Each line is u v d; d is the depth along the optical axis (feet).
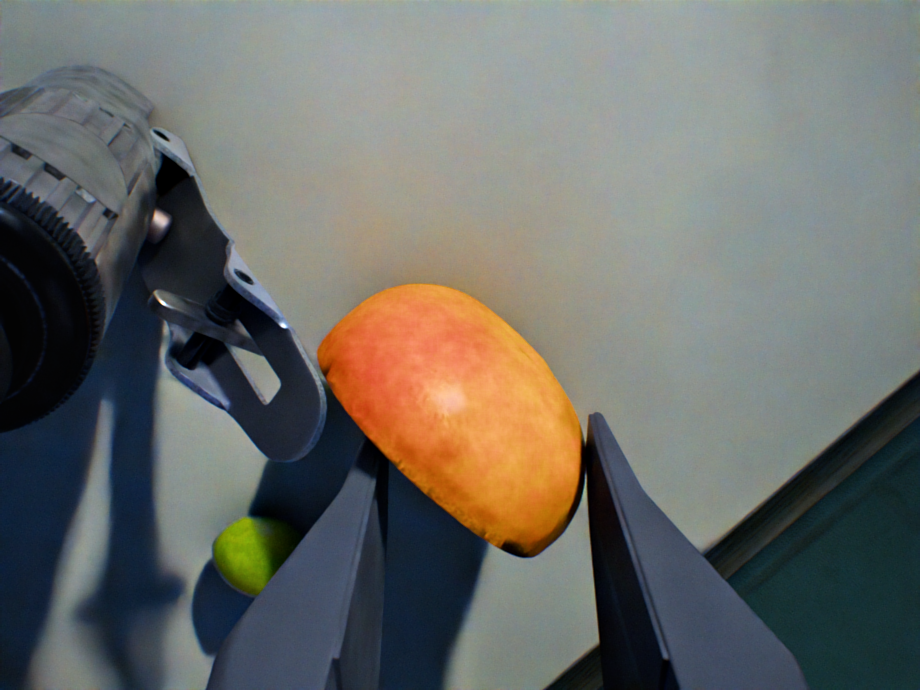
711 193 0.765
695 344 0.830
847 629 2.212
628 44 0.699
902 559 2.214
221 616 0.887
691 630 0.492
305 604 0.514
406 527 0.873
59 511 0.807
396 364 0.603
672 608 0.506
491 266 0.765
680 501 0.910
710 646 0.483
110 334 0.741
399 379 0.596
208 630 0.893
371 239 0.738
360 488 0.600
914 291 0.840
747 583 2.513
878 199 0.792
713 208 0.772
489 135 0.715
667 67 0.712
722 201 0.770
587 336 0.809
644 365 0.832
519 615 0.946
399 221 0.735
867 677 2.104
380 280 0.755
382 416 0.591
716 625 0.495
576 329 0.804
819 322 0.839
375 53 0.674
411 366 0.601
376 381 0.599
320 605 0.514
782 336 0.840
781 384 0.864
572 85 0.707
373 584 0.610
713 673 0.468
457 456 0.587
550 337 0.804
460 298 0.692
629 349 0.822
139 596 0.862
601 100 0.716
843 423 0.897
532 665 0.981
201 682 0.921
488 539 0.609
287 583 0.529
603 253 0.775
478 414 0.593
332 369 0.623
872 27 0.722
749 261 0.800
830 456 2.173
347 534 0.563
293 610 0.511
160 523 0.829
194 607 0.877
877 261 0.820
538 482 0.609
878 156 0.773
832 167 0.771
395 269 0.753
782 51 0.720
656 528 0.562
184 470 0.808
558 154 0.730
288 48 0.663
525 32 0.684
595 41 0.694
